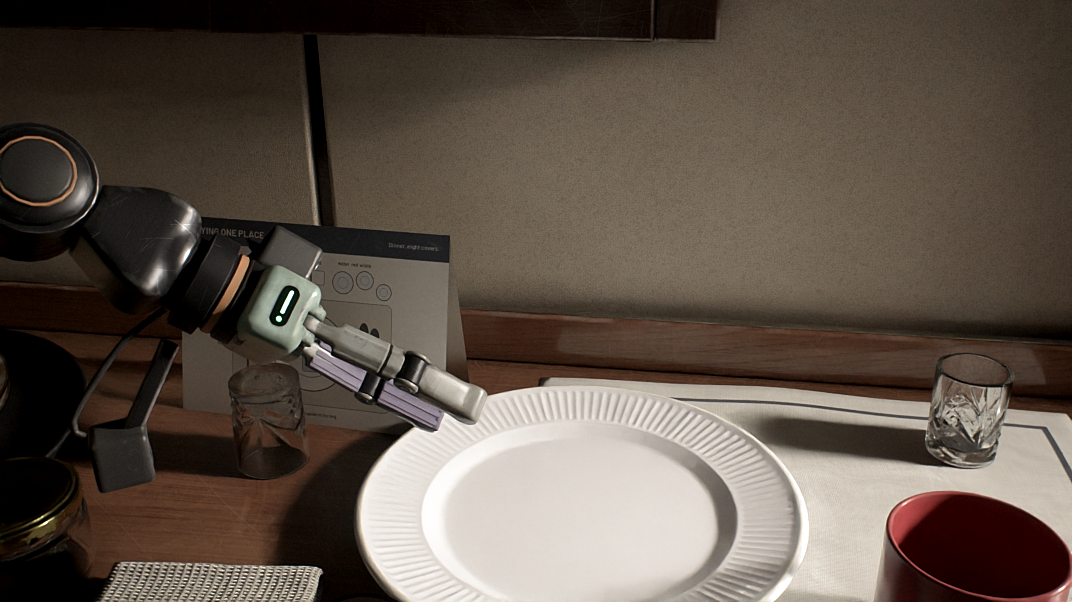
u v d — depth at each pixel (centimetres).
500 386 79.6
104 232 41.4
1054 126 71.5
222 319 43.8
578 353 82.0
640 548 59.7
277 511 64.6
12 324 89.4
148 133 82.5
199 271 42.7
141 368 82.7
